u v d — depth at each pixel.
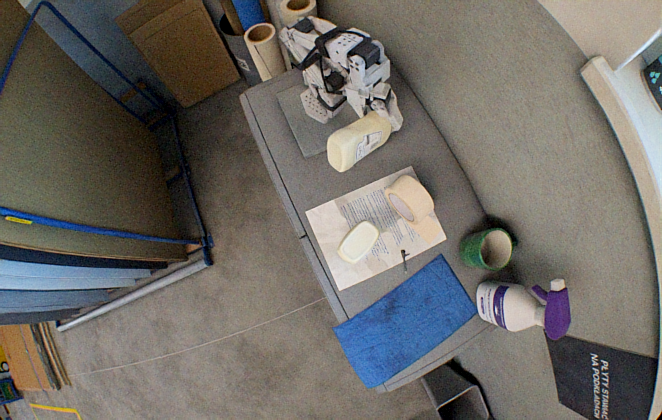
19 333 1.243
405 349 0.471
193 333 1.454
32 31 0.439
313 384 1.362
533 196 0.360
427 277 0.504
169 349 1.424
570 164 0.258
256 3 0.850
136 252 0.986
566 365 0.329
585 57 0.168
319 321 1.458
